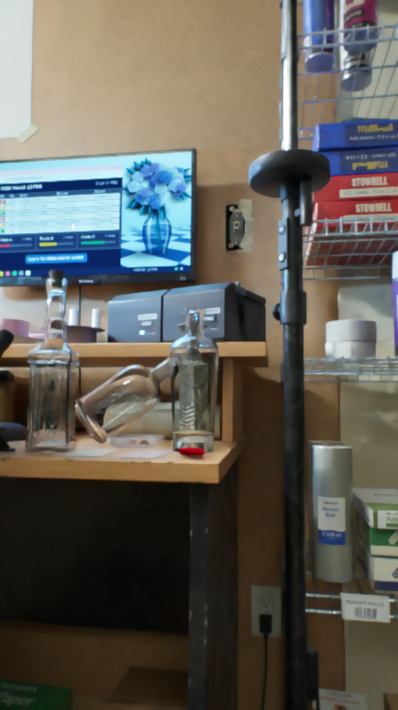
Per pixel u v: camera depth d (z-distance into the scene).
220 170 1.345
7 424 0.980
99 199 1.323
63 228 1.331
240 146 1.343
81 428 1.301
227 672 0.956
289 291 0.795
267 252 1.307
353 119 1.076
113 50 1.421
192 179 1.291
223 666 0.887
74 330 1.035
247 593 1.240
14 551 1.269
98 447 0.860
